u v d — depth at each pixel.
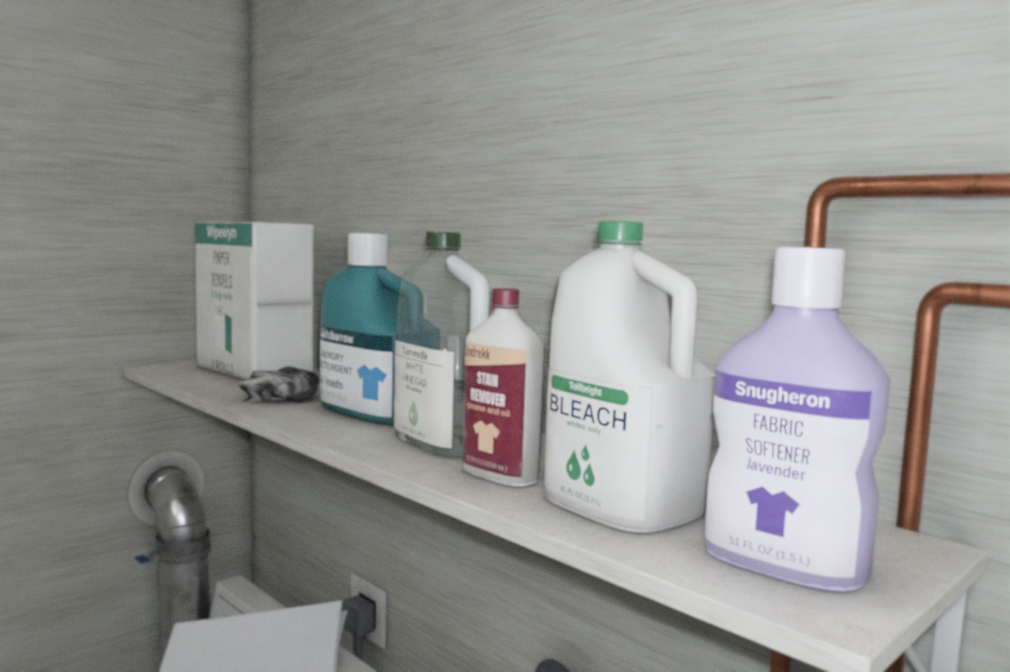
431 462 0.933
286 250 1.392
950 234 0.770
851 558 0.605
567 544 0.697
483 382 0.859
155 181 1.659
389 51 1.398
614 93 1.052
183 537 1.654
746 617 0.574
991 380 0.751
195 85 1.695
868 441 0.597
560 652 1.186
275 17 1.678
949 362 0.778
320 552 1.675
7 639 1.548
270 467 1.812
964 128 0.755
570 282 0.768
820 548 0.608
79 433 1.606
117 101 1.588
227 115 1.752
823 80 0.851
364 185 1.477
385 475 0.890
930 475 0.796
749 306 0.931
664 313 0.787
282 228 1.382
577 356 0.755
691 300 0.719
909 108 0.789
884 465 0.829
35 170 1.498
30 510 1.555
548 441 0.797
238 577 1.708
